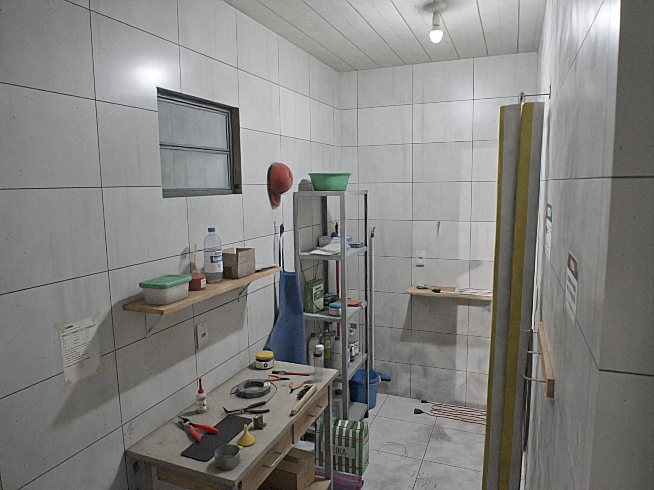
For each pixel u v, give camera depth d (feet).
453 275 11.571
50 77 4.539
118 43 5.314
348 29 8.663
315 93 10.630
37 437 4.531
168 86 6.126
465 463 9.449
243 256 7.052
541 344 5.338
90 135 5.014
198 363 6.939
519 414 6.976
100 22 5.064
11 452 4.282
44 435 4.603
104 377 5.302
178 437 5.887
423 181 11.557
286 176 8.666
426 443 10.228
